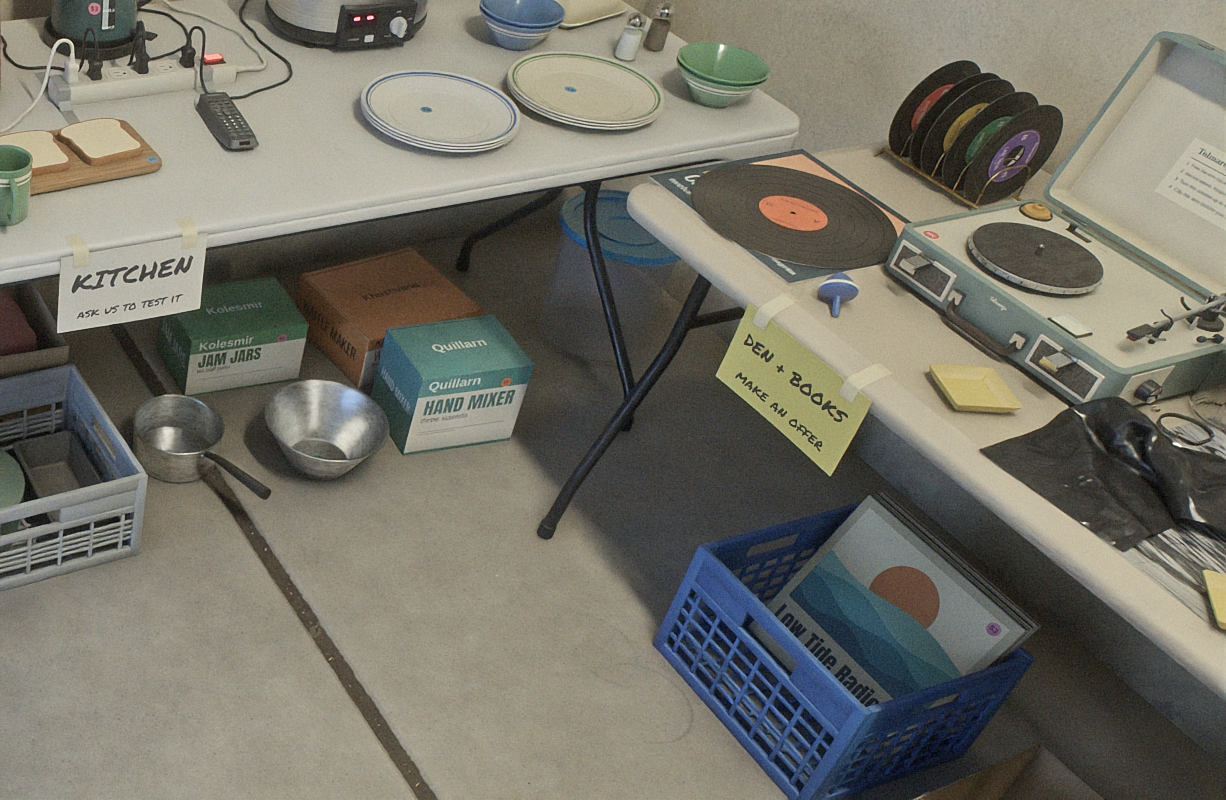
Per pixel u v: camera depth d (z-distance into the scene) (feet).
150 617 8.191
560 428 9.660
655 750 7.608
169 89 7.986
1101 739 7.788
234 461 9.264
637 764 7.532
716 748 7.634
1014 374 6.276
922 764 7.512
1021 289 6.340
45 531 8.114
